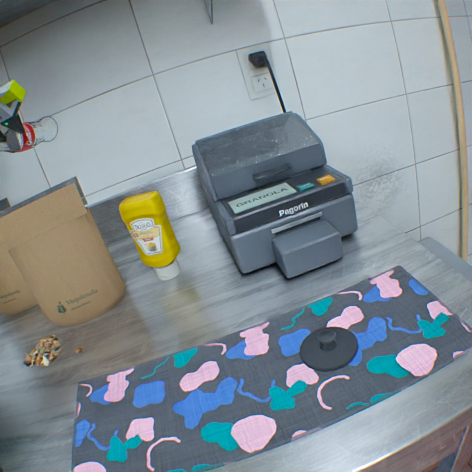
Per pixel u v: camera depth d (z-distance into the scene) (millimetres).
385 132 922
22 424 412
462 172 987
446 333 372
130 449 353
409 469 363
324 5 755
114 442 365
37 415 424
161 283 640
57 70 691
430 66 870
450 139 976
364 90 864
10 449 374
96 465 339
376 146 933
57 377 486
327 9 760
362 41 809
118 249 815
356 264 536
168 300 590
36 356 533
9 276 649
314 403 353
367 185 974
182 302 575
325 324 448
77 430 389
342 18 776
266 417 355
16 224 505
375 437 298
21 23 623
